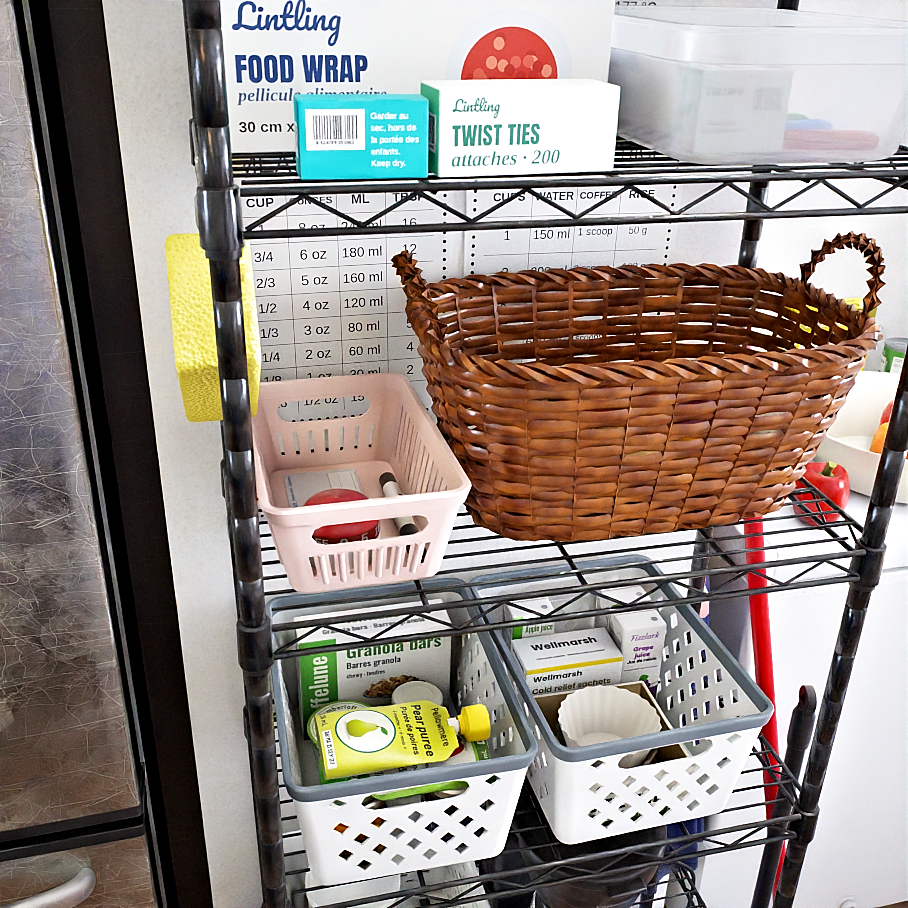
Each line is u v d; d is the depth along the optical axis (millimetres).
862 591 851
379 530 787
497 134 616
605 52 711
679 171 664
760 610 1217
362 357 960
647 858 995
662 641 1042
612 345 1022
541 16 688
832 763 1612
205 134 563
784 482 853
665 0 882
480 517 837
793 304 931
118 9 782
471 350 924
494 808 870
